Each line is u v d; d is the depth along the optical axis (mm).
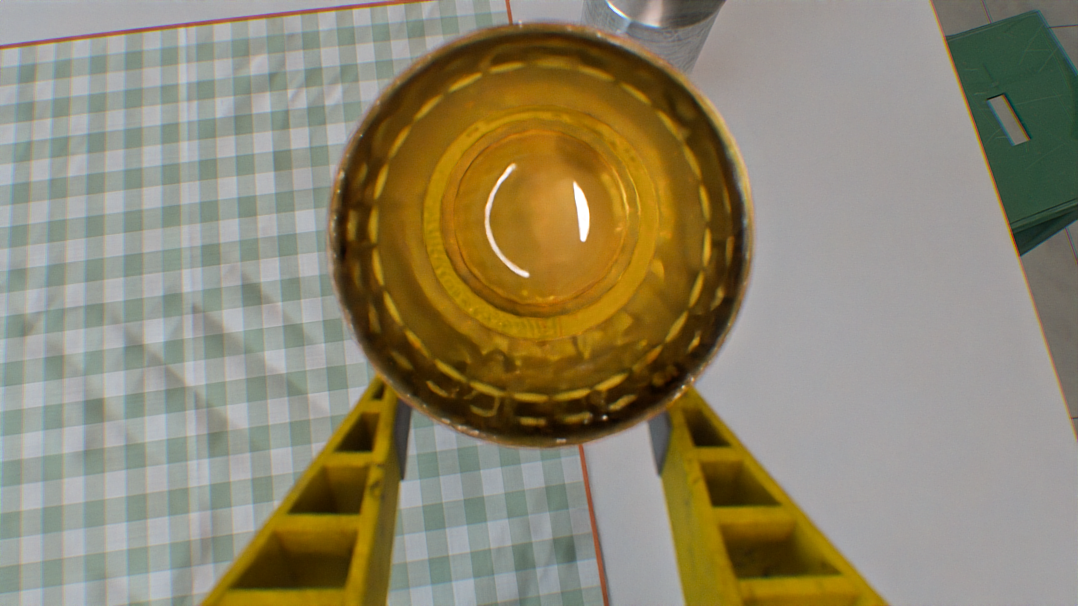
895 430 445
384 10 504
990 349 462
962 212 487
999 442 446
